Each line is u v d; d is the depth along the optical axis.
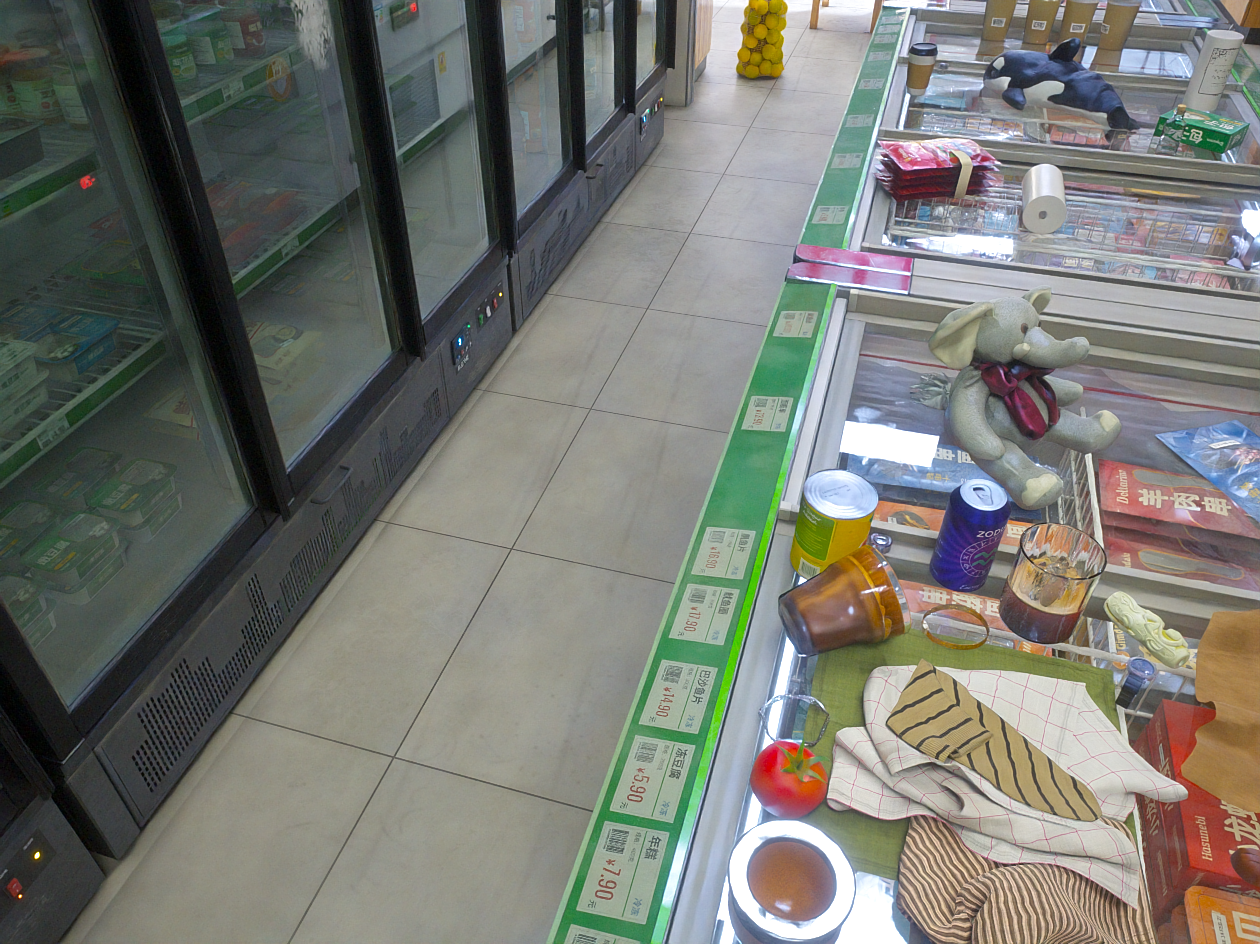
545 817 1.718
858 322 1.493
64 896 1.513
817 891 0.711
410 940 1.547
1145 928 0.726
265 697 1.922
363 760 1.809
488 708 1.902
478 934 1.555
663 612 2.103
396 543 2.273
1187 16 2.810
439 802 1.741
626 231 3.603
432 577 2.185
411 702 1.914
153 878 1.628
